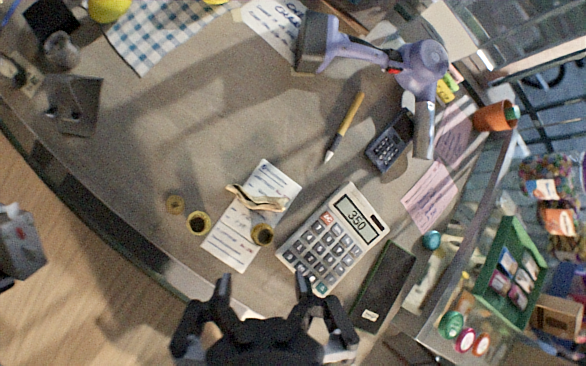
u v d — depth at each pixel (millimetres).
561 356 532
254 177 364
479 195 646
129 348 400
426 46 342
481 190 648
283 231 375
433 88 389
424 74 355
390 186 426
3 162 331
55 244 367
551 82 1903
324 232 379
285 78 378
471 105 493
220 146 352
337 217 385
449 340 404
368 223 390
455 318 374
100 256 393
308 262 368
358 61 413
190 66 339
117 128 312
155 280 430
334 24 322
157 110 328
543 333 459
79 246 381
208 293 975
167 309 424
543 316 438
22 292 338
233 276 355
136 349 403
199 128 344
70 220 377
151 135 326
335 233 380
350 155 405
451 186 466
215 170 350
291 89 380
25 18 226
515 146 482
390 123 416
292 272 378
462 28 305
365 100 415
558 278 514
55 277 364
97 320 385
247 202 346
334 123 399
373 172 417
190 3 335
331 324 197
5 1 233
